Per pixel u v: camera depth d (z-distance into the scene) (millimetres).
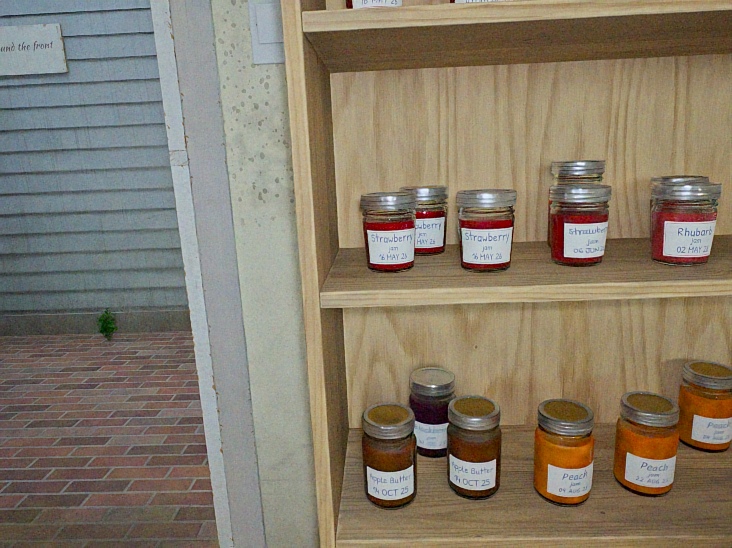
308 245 583
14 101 2812
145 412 2111
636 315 891
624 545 667
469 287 595
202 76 837
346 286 621
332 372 712
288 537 1054
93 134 2845
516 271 660
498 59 752
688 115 812
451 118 825
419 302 599
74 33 2718
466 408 747
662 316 890
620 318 894
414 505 741
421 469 824
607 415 937
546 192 847
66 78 2774
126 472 1707
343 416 855
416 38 588
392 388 938
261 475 1021
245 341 951
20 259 3029
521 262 710
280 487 1026
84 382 2427
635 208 849
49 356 2777
